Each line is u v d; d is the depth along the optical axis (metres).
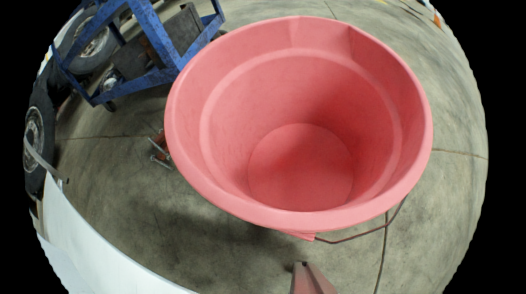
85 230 0.223
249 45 0.281
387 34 0.664
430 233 0.266
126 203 0.506
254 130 0.444
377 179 0.188
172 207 0.467
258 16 0.928
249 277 0.350
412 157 0.125
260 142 0.491
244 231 0.404
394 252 0.290
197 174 0.144
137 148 0.604
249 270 0.358
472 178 0.232
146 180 0.527
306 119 0.474
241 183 0.364
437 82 0.456
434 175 0.330
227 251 0.388
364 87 0.265
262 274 0.349
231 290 0.340
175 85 0.208
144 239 0.436
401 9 0.985
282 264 0.351
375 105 0.255
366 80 0.250
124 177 0.558
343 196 0.384
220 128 0.309
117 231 0.464
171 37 0.459
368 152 0.311
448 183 0.297
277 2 1.050
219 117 0.303
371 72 0.238
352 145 0.399
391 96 0.212
